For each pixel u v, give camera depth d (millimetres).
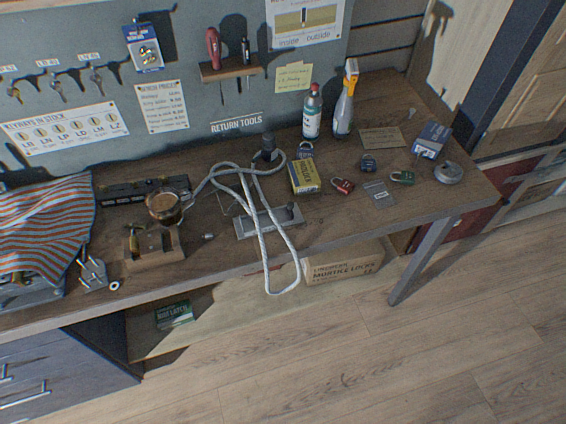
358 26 1152
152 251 801
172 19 776
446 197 970
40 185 974
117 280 831
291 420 1430
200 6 773
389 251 1571
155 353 1328
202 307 1427
